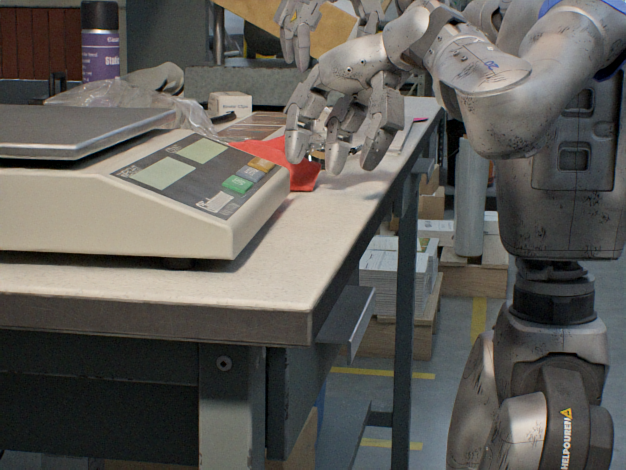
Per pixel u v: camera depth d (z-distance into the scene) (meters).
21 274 0.770
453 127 6.057
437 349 3.548
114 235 0.776
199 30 2.460
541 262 1.161
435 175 4.807
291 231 0.935
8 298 0.738
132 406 0.873
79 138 0.804
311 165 1.165
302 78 1.985
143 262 0.812
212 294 0.724
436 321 3.730
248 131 1.586
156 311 0.722
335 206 1.058
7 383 0.888
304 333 0.708
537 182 1.067
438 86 0.907
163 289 0.735
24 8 3.446
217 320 0.716
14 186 0.777
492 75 0.838
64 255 0.831
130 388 0.870
